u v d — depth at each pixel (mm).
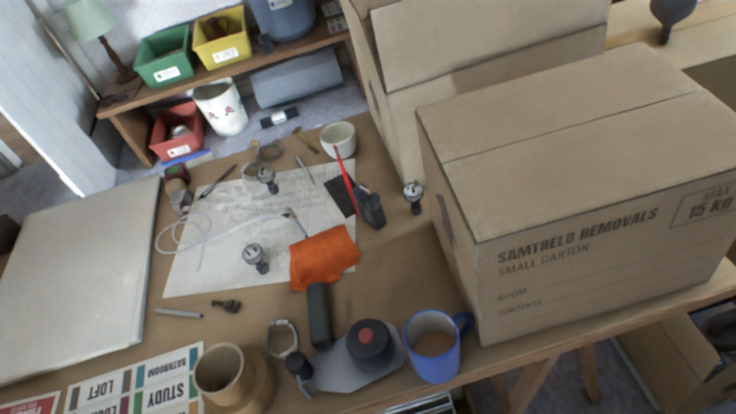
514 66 814
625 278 646
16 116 1901
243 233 1002
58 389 836
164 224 1079
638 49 688
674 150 544
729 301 1246
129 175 2594
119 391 804
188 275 955
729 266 718
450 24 721
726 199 552
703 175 512
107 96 2329
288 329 813
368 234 925
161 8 2422
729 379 1050
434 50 750
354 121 1186
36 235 1123
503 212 538
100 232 1076
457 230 615
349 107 2566
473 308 670
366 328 714
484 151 613
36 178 2800
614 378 1349
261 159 1143
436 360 628
